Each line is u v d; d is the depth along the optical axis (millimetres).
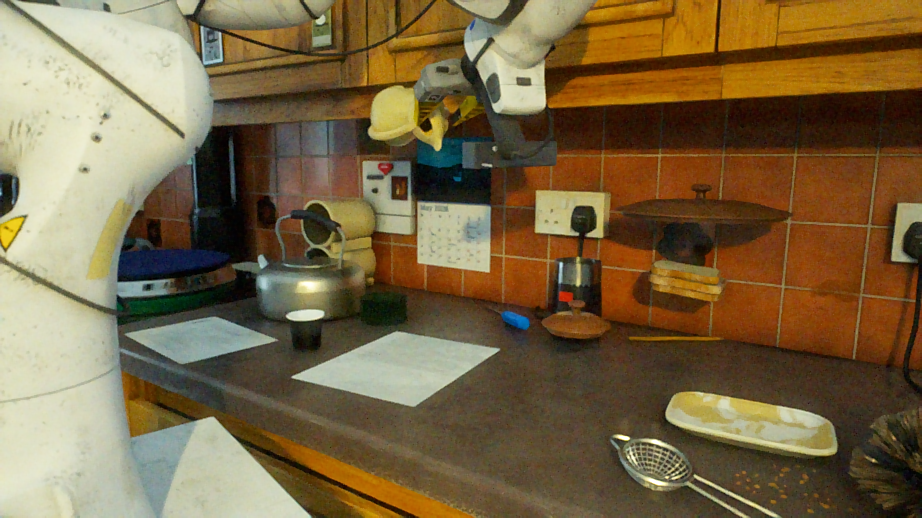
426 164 1383
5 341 351
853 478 581
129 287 1222
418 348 977
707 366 904
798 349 985
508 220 1276
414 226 1420
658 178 1084
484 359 925
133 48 370
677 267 914
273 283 1123
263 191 1746
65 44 346
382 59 982
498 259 1303
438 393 787
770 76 706
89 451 389
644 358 939
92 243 379
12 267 347
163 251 1536
